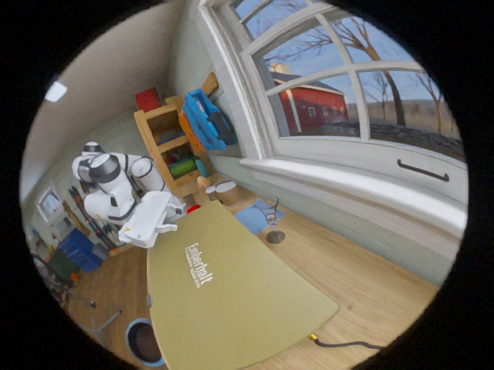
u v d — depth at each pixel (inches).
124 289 37.90
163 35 12.57
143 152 71.03
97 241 63.08
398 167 6.19
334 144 11.10
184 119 30.57
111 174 9.28
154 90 34.82
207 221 16.49
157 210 11.51
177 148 82.12
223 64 12.54
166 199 13.44
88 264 46.04
